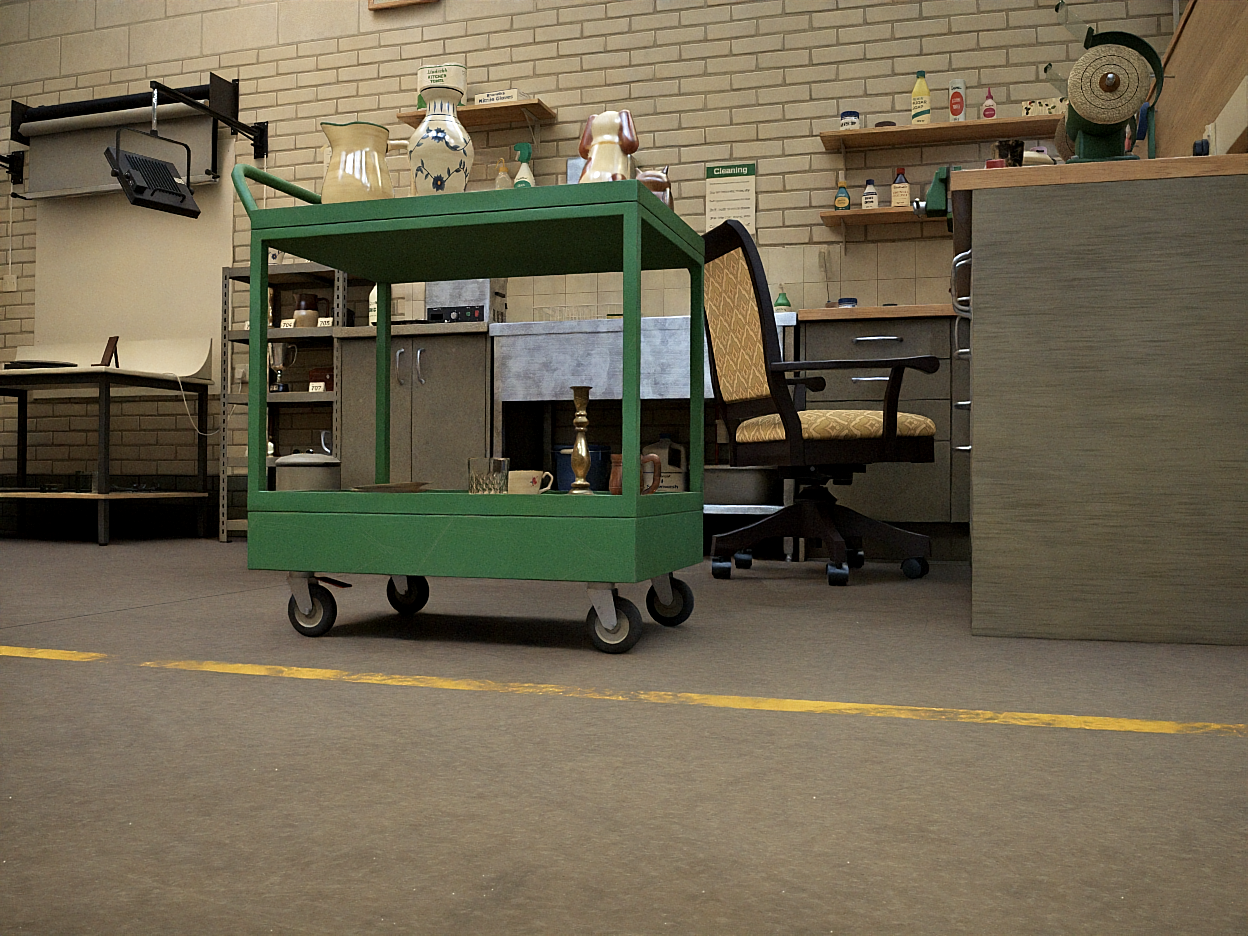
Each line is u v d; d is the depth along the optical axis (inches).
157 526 219.28
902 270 177.36
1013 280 84.37
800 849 35.98
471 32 200.20
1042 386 83.69
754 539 133.20
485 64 199.34
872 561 158.50
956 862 34.69
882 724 54.37
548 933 29.21
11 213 230.64
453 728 53.14
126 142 216.70
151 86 183.65
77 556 160.36
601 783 43.75
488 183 198.89
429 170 81.11
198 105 194.39
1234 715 56.01
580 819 39.10
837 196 175.81
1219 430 80.05
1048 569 83.44
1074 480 82.96
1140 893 31.88
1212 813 39.51
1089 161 88.13
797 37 183.00
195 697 59.79
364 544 79.12
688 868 34.20
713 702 59.51
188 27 218.43
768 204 184.12
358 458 180.02
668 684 64.81
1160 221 81.34
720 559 132.02
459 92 82.56
